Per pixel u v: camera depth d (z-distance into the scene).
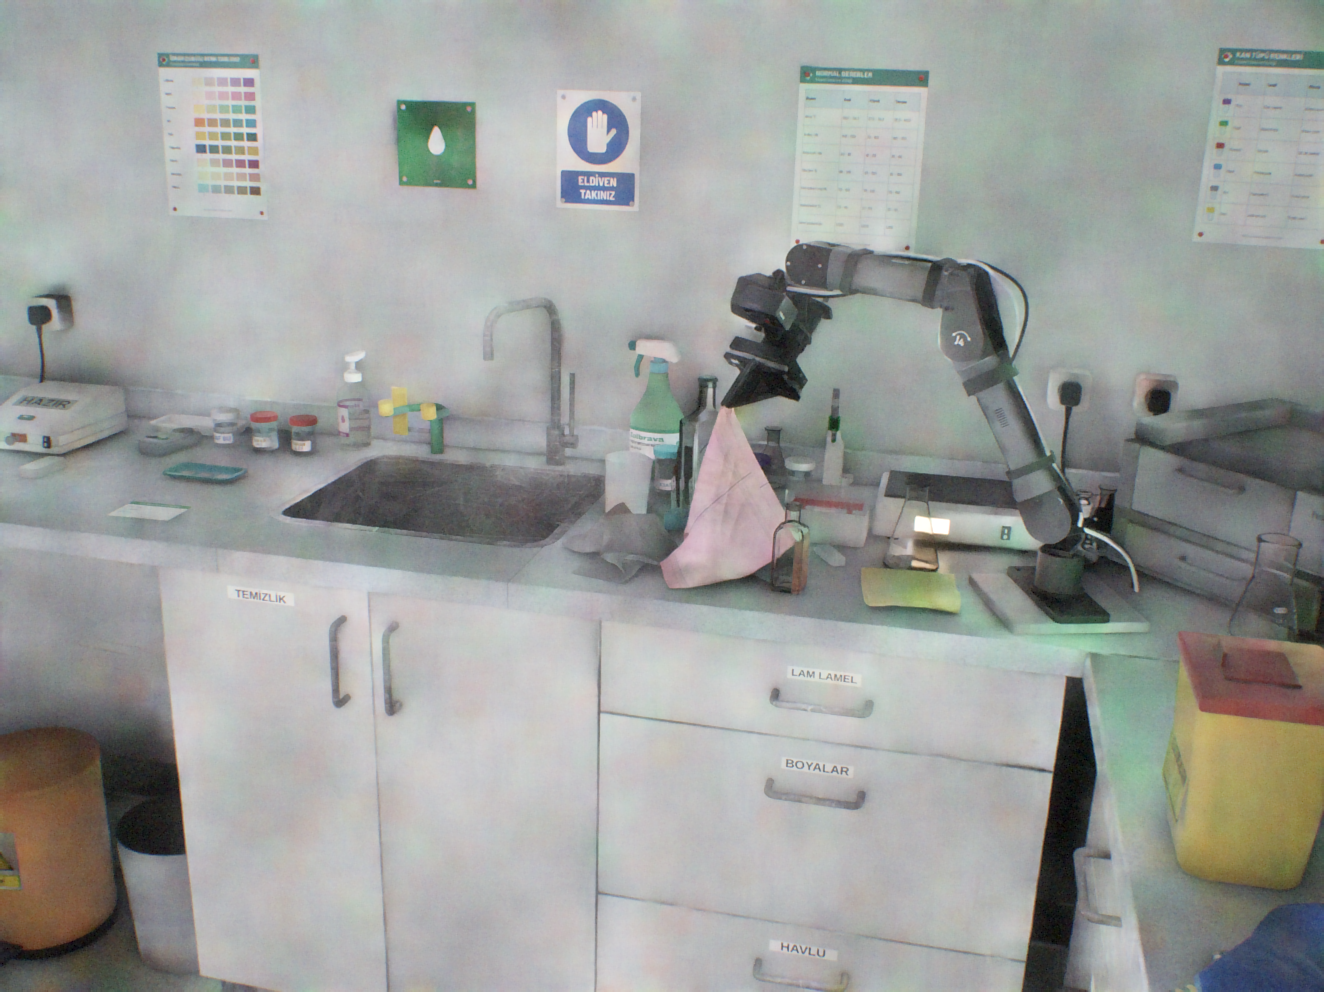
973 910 1.798
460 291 2.374
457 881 1.987
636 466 2.033
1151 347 2.125
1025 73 2.047
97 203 2.492
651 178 2.233
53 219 2.525
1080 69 2.027
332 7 2.272
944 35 2.058
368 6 2.257
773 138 2.166
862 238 2.180
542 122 2.248
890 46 2.081
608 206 2.262
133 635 2.778
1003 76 2.056
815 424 2.295
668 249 2.263
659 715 1.820
